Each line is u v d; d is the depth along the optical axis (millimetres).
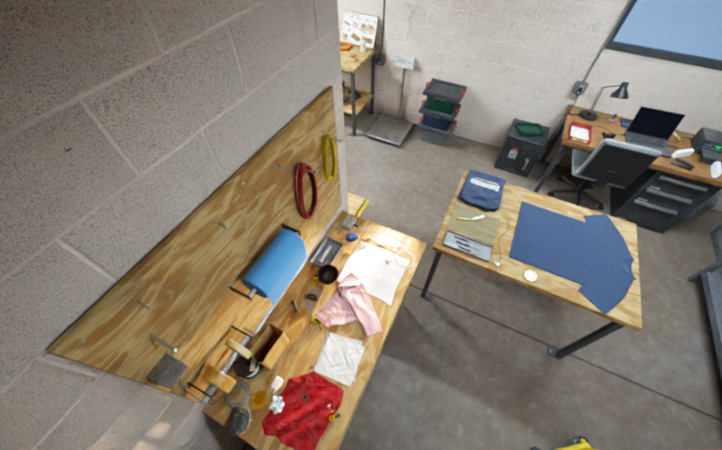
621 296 1804
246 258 1228
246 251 1211
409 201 3335
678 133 2889
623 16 2616
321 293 1725
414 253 1887
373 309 1669
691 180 2631
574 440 2003
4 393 648
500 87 3372
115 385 902
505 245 2022
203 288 1058
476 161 3732
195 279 1006
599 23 2645
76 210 648
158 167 782
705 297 2526
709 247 2997
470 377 2286
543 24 2820
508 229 2101
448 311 2592
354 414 2139
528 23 2862
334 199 1846
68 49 546
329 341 1563
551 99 3232
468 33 3138
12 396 664
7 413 667
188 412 1298
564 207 2224
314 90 1294
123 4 595
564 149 2917
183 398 1230
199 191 929
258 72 973
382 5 3312
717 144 2598
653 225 3064
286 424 1341
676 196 2766
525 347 2418
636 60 2709
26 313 632
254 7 875
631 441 2055
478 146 3904
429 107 3583
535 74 3135
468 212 2189
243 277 1188
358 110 3851
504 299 2659
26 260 603
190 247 936
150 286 853
